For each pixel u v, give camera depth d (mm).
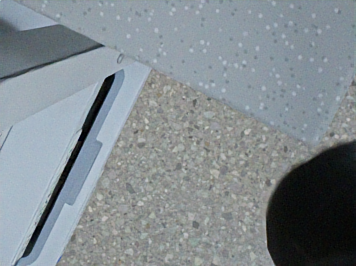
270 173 1309
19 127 839
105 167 1359
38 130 836
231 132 1316
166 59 425
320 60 410
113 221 1364
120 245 1365
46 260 1254
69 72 629
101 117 1119
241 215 1323
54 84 599
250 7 415
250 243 1324
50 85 587
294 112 415
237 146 1315
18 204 846
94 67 723
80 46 660
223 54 419
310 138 414
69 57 603
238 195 1321
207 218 1334
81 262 1380
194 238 1340
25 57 537
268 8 413
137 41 427
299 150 1297
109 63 791
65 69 610
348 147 151
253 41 416
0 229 852
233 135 1315
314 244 141
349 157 148
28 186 842
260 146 1309
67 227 1244
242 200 1321
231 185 1322
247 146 1312
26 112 557
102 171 1242
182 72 424
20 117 547
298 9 410
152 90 1334
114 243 1366
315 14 409
